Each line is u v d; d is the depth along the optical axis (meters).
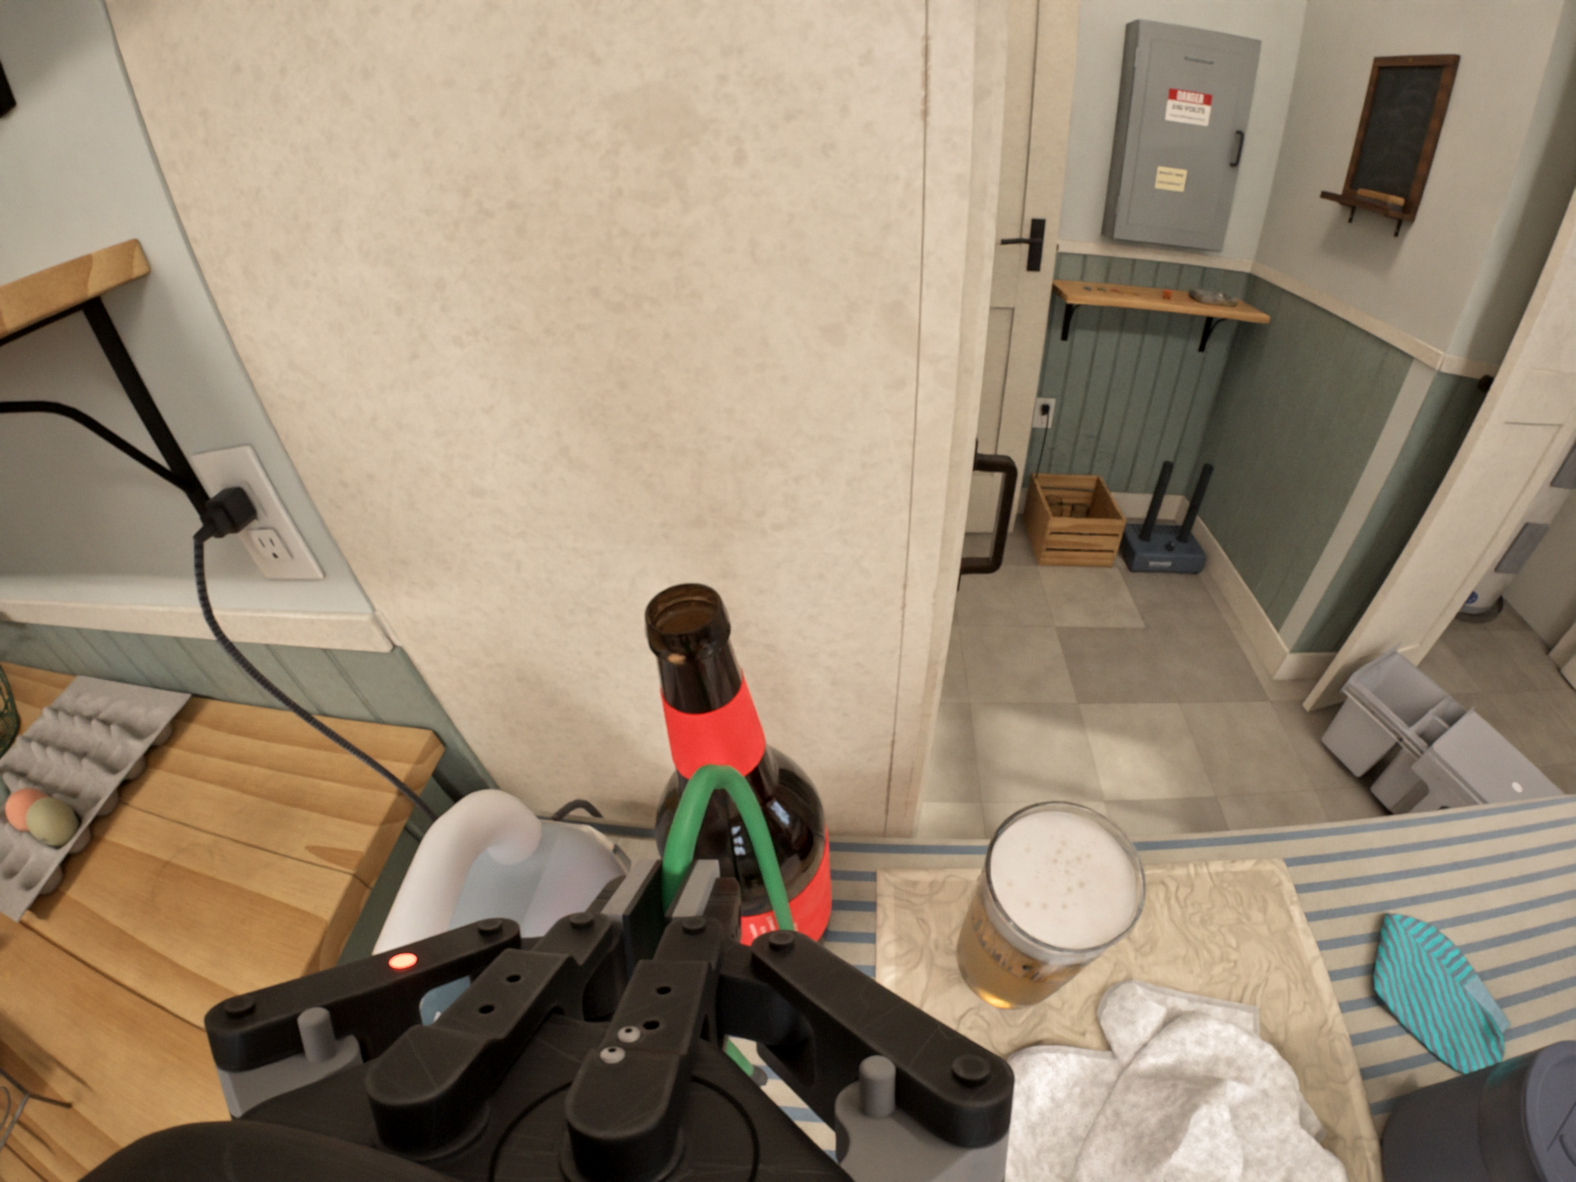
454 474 0.328
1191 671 1.618
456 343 0.274
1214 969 0.323
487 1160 0.052
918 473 0.308
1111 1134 0.247
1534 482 0.990
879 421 0.291
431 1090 0.053
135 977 0.307
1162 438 2.006
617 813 0.581
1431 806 1.039
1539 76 0.554
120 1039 0.270
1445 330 0.903
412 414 0.303
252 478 0.329
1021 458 1.962
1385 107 0.915
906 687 0.417
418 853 0.264
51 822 0.351
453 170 0.219
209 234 0.230
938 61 0.186
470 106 0.201
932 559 0.344
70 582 0.438
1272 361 1.534
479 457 0.319
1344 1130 0.234
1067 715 1.536
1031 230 1.483
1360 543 1.241
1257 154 1.355
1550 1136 0.137
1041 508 1.985
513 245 0.242
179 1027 0.287
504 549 0.364
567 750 0.511
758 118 0.205
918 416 0.287
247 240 0.234
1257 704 1.505
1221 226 1.436
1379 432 1.133
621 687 0.444
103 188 0.203
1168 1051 0.274
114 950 0.319
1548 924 0.286
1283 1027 0.287
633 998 0.080
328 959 0.358
